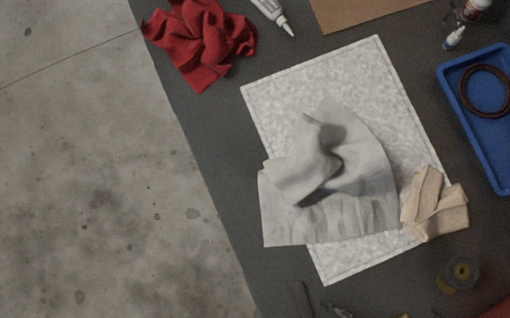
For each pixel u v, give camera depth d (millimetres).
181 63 867
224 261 1672
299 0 903
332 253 797
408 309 783
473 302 786
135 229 1691
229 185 823
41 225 1688
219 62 859
